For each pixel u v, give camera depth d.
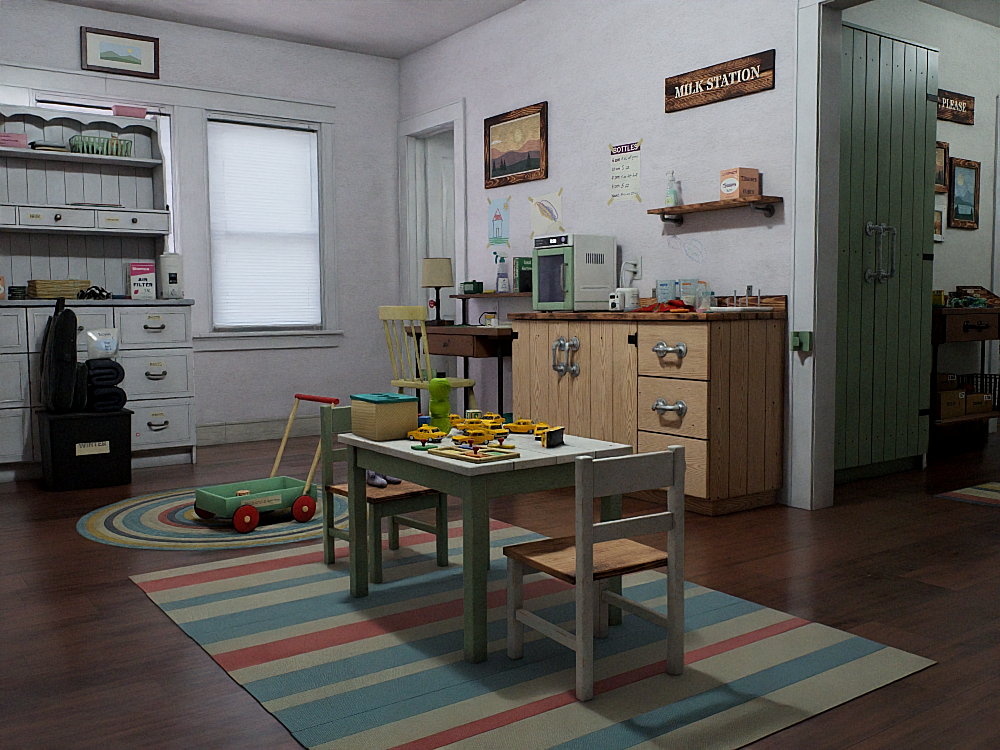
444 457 2.244
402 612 2.545
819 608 2.555
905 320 4.466
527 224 5.265
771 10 3.821
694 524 3.547
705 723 1.853
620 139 4.601
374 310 6.379
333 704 1.958
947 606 2.561
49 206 4.777
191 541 3.348
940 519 3.590
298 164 6.011
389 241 6.418
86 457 4.360
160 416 4.925
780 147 3.819
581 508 1.927
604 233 4.733
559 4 4.935
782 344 3.836
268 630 2.413
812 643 2.284
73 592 2.765
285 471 4.789
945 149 5.458
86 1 5.114
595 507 3.863
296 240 6.034
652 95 4.405
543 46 5.065
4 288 4.805
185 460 5.070
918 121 4.438
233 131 5.752
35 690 2.053
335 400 3.712
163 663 2.203
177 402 4.973
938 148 5.428
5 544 3.343
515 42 5.272
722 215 4.090
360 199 6.271
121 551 3.230
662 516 2.051
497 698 1.980
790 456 3.831
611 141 4.656
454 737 1.802
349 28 5.653
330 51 6.086
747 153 3.960
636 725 1.847
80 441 4.339
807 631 2.368
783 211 3.822
